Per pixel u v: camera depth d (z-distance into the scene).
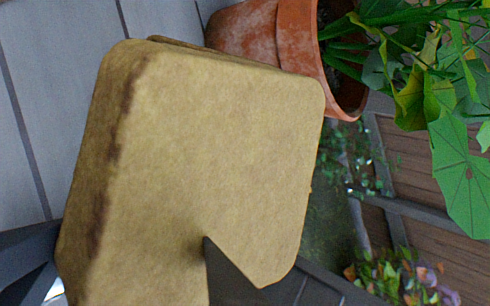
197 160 0.094
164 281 0.090
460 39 0.201
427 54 0.243
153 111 0.084
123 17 0.291
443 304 2.295
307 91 0.122
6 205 0.204
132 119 0.081
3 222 0.201
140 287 0.086
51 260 0.098
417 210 2.209
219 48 0.336
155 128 0.085
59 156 0.231
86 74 0.256
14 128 0.214
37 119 0.225
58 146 0.232
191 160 0.093
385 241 2.509
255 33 0.294
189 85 0.090
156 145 0.085
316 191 2.248
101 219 0.079
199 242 0.096
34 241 0.092
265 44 0.281
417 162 2.212
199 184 0.095
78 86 0.250
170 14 0.331
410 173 2.261
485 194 0.181
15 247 0.085
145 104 0.083
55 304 0.214
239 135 0.103
